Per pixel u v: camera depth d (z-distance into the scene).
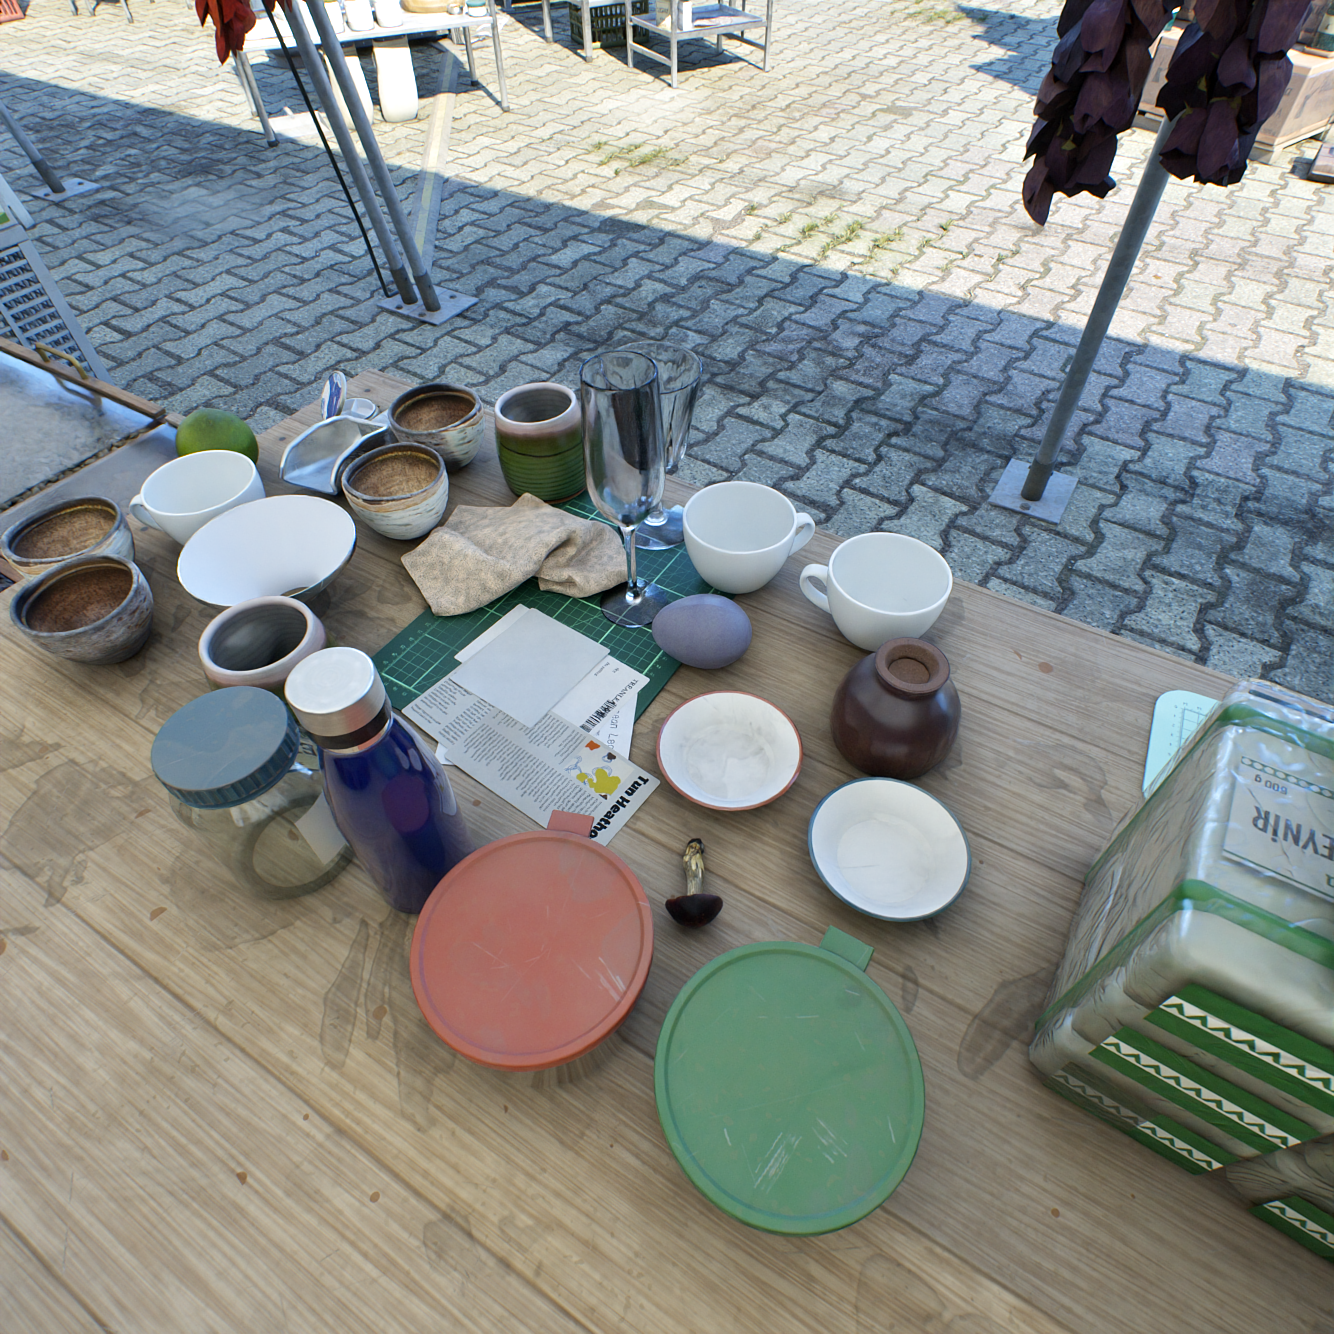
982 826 0.555
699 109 4.041
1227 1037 0.321
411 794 0.430
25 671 0.653
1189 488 2.007
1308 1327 0.379
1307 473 2.040
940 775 0.582
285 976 0.491
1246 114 1.009
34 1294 0.391
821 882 0.528
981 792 0.572
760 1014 0.400
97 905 0.521
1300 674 1.606
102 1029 0.471
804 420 2.214
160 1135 0.435
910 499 1.989
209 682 0.551
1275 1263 0.395
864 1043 0.391
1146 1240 0.402
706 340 2.506
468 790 0.576
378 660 0.654
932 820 0.538
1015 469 2.045
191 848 0.548
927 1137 0.432
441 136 3.756
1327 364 2.387
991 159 3.546
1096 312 1.544
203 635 0.556
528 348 2.482
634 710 0.618
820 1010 0.401
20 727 0.616
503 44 4.904
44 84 4.398
